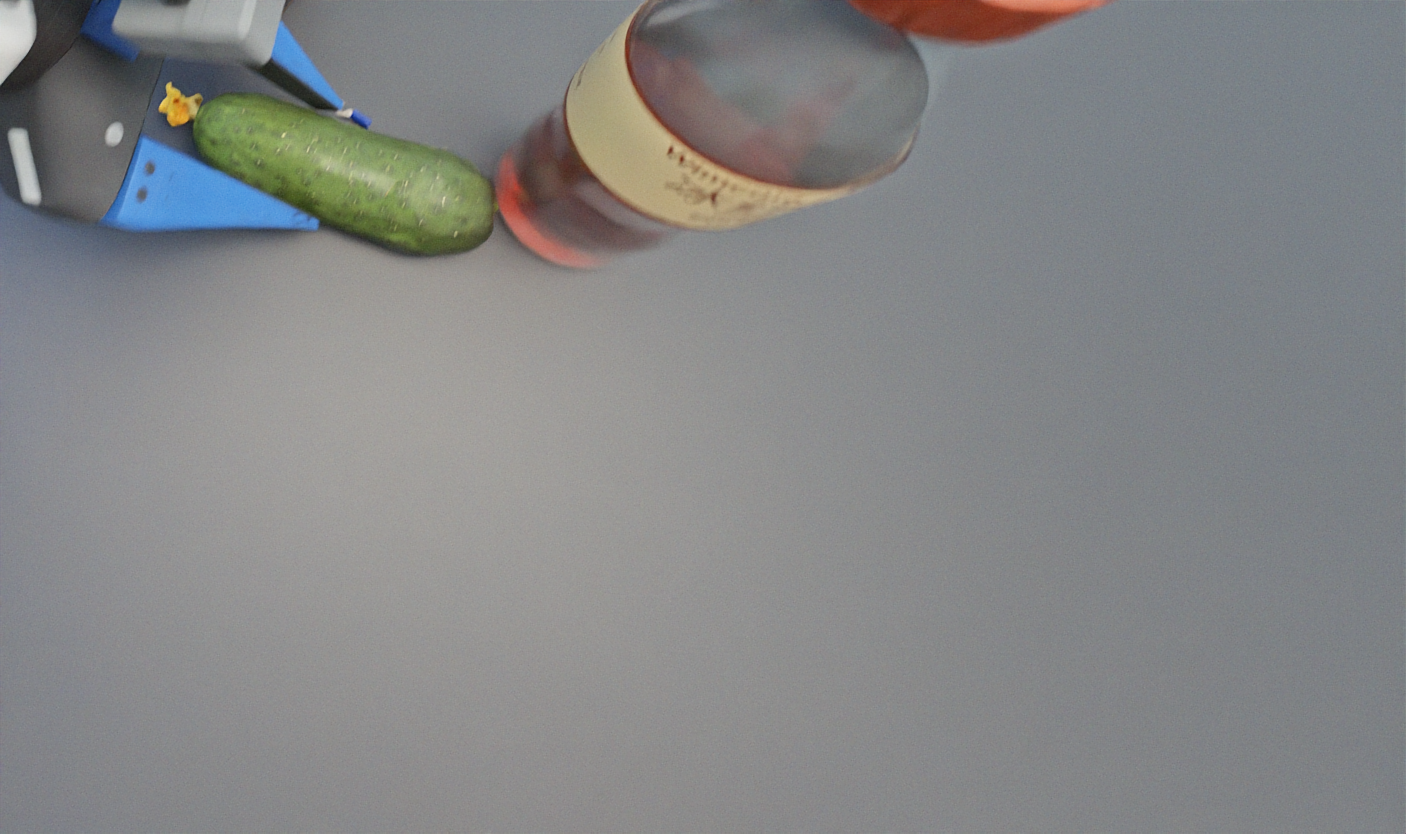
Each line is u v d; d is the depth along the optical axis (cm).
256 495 27.8
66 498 28.2
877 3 14.3
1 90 19.3
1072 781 23.9
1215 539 26.4
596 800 23.8
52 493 28.3
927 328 29.3
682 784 23.9
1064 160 32.1
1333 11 34.7
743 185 18.4
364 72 36.4
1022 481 27.0
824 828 23.5
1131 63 34.0
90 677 25.7
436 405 28.8
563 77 35.4
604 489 27.2
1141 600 25.7
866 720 24.4
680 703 24.6
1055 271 30.1
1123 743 24.3
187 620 26.2
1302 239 30.5
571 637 25.4
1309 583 25.9
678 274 30.6
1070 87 33.7
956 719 24.4
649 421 28.1
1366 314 29.3
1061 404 28.1
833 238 31.0
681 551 26.3
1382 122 32.4
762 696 24.7
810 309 29.7
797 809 23.6
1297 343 28.9
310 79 30.0
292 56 28.9
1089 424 27.8
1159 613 25.5
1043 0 12.9
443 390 29.0
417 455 28.0
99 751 24.9
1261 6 35.0
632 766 24.0
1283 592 25.8
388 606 26.0
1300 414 27.9
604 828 23.5
